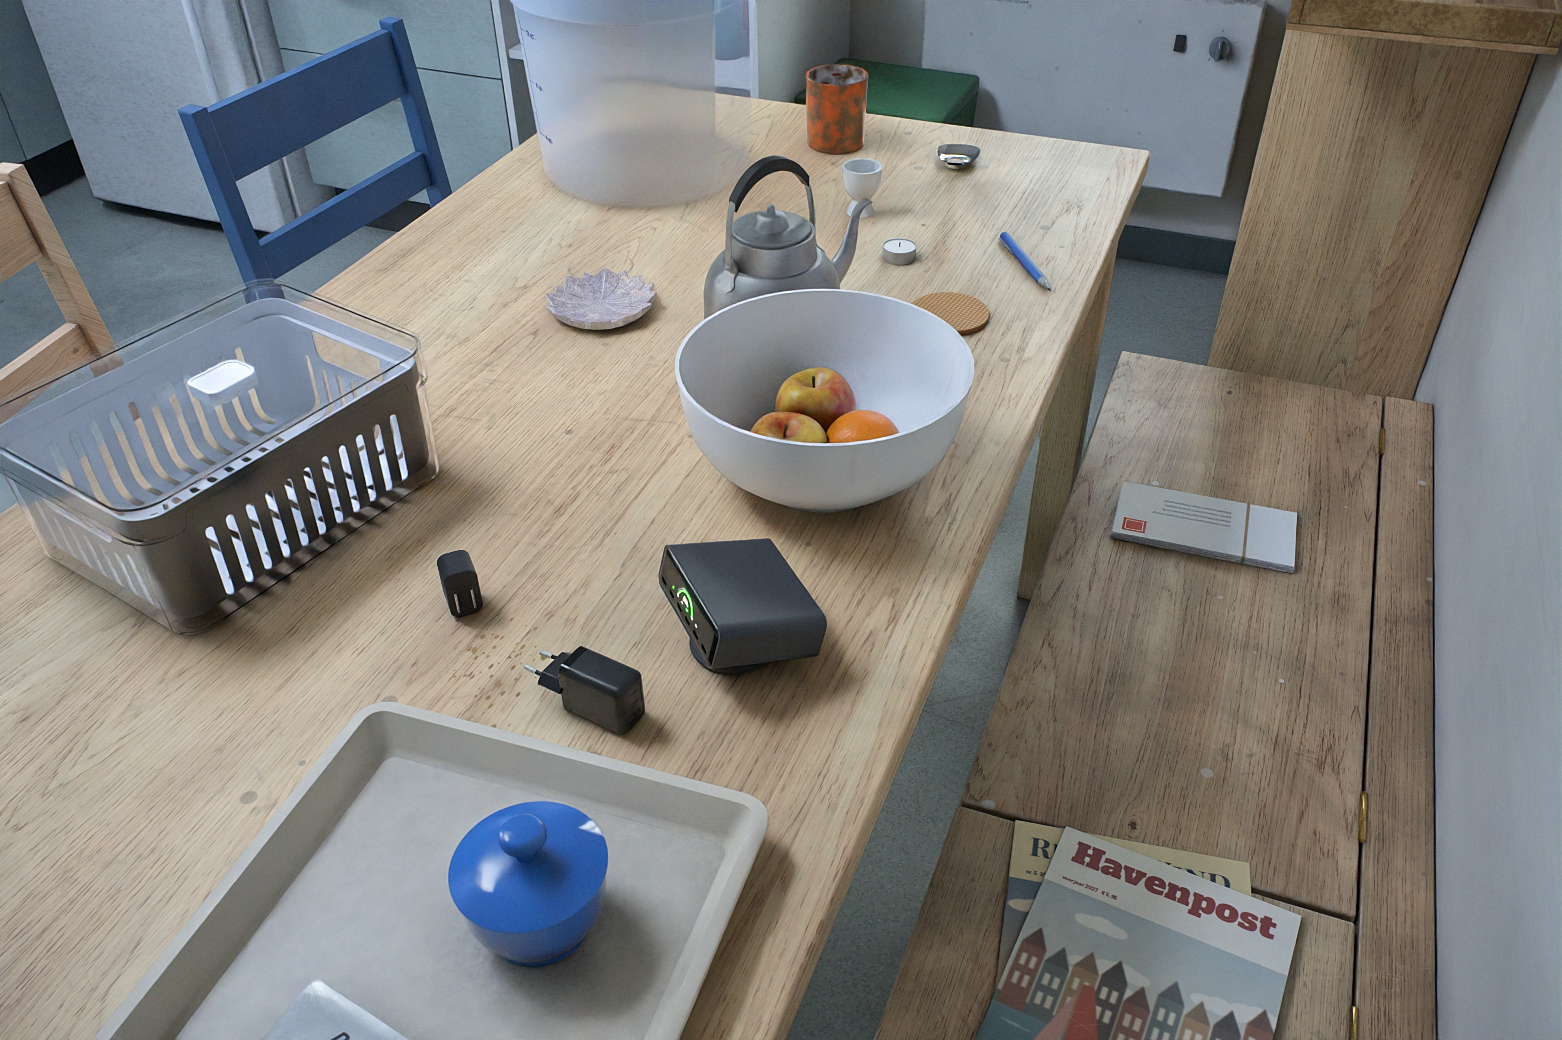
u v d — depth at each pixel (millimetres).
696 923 776
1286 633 1406
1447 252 1808
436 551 1061
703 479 1135
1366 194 1802
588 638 977
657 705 922
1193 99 2712
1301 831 1198
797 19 2673
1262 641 1397
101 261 3119
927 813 1781
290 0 2857
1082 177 1631
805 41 2744
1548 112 1483
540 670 951
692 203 1585
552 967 755
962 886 1154
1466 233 1784
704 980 750
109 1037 695
